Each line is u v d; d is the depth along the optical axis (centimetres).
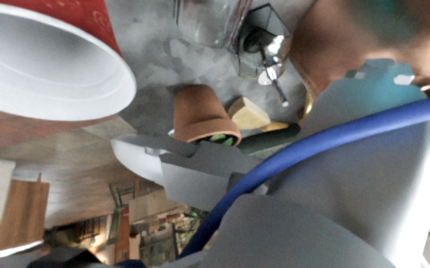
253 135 60.5
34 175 226.1
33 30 14.6
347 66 20.5
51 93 13.8
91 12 11.3
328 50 22.0
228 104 39.2
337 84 8.7
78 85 14.8
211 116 26.6
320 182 5.5
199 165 8.2
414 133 5.8
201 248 6.8
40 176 223.4
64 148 189.8
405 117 5.3
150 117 35.9
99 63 15.5
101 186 333.1
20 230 189.0
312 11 23.5
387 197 5.1
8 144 163.4
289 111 51.3
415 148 5.5
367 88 7.9
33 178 232.5
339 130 5.5
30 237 195.2
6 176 179.9
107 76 14.9
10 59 12.6
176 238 577.1
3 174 178.3
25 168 206.2
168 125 40.5
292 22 25.0
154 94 30.2
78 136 177.0
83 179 279.2
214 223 6.6
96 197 389.9
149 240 578.7
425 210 5.1
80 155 211.1
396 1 19.1
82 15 10.3
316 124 6.9
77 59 15.5
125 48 22.0
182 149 9.2
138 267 5.8
